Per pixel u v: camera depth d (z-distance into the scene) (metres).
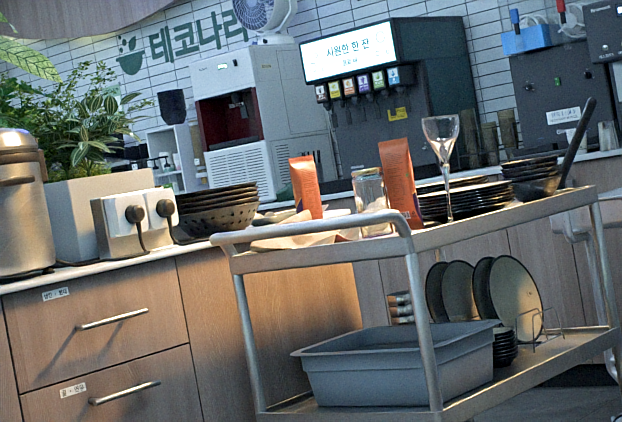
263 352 2.710
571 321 4.647
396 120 5.314
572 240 3.659
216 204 2.757
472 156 5.413
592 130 4.769
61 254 2.645
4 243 2.278
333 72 5.306
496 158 5.506
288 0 5.881
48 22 7.179
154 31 6.817
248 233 2.384
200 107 5.939
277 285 2.772
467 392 2.440
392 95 5.310
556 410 4.394
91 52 7.180
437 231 2.295
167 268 2.520
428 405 2.377
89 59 7.200
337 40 5.269
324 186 5.366
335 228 2.244
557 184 2.764
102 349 2.365
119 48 7.020
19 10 7.338
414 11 5.686
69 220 2.612
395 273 5.155
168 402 2.478
